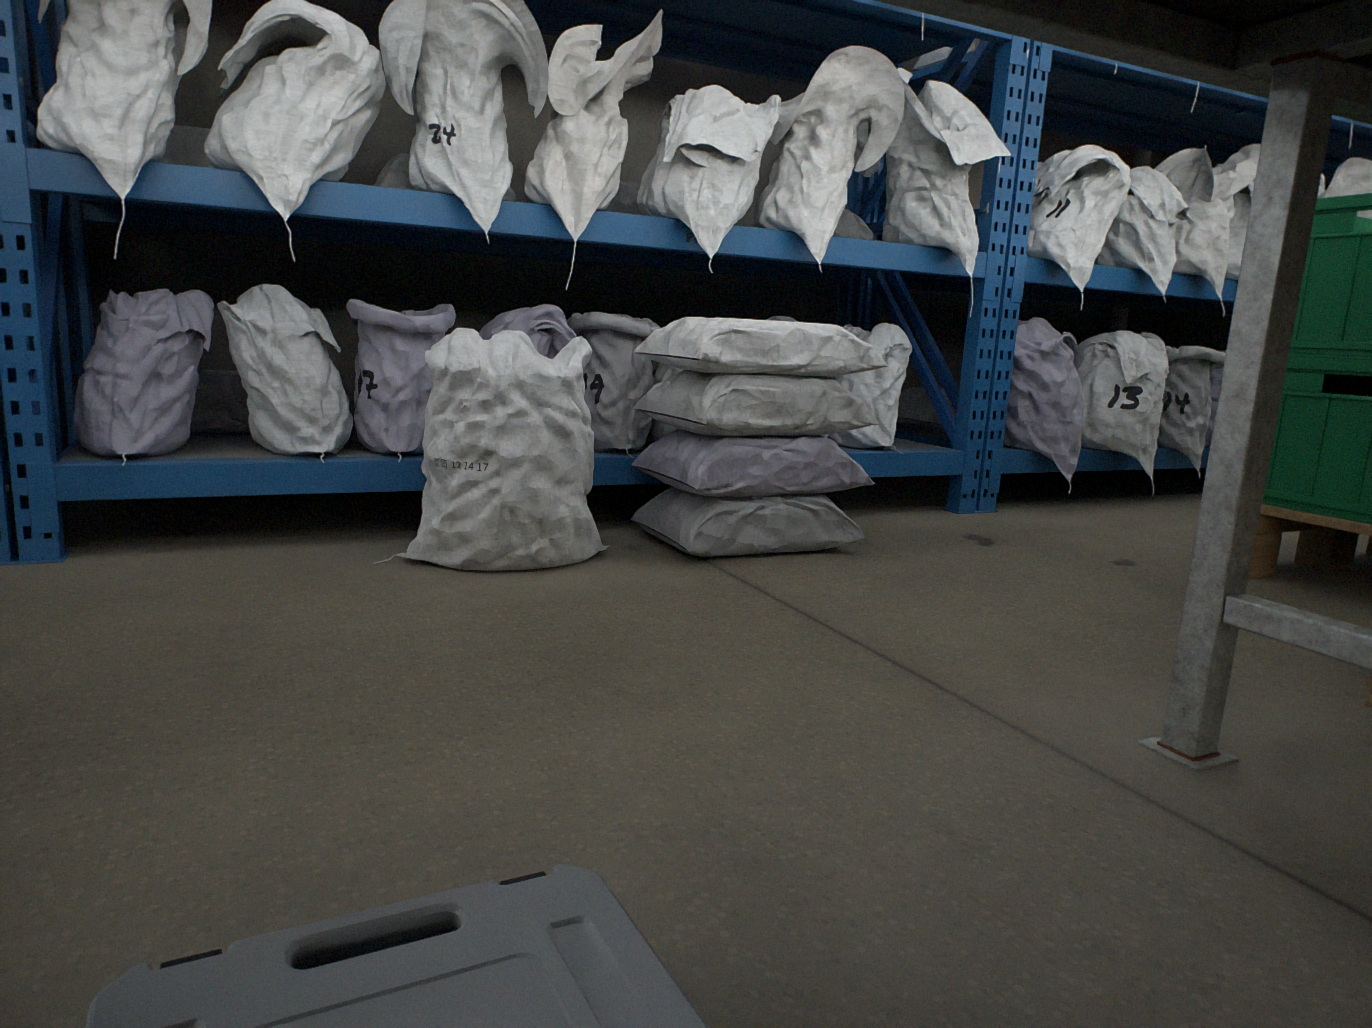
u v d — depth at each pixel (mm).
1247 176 2441
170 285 2073
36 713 941
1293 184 846
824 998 592
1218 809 866
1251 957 654
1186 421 2557
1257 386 883
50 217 1725
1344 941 678
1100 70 2404
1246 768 955
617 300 2537
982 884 726
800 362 1683
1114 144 3208
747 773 890
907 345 2196
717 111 1745
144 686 1021
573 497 1568
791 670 1170
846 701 1079
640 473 1905
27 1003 554
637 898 686
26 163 1363
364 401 1721
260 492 1596
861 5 1918
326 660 1124
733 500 1719
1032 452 2378
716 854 749
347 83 1491
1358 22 791
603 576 1565
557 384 1516
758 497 1754
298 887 679
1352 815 868
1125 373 2412
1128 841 801
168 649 1134
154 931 623
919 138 2000
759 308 2734
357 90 1509
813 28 2191
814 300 2810
